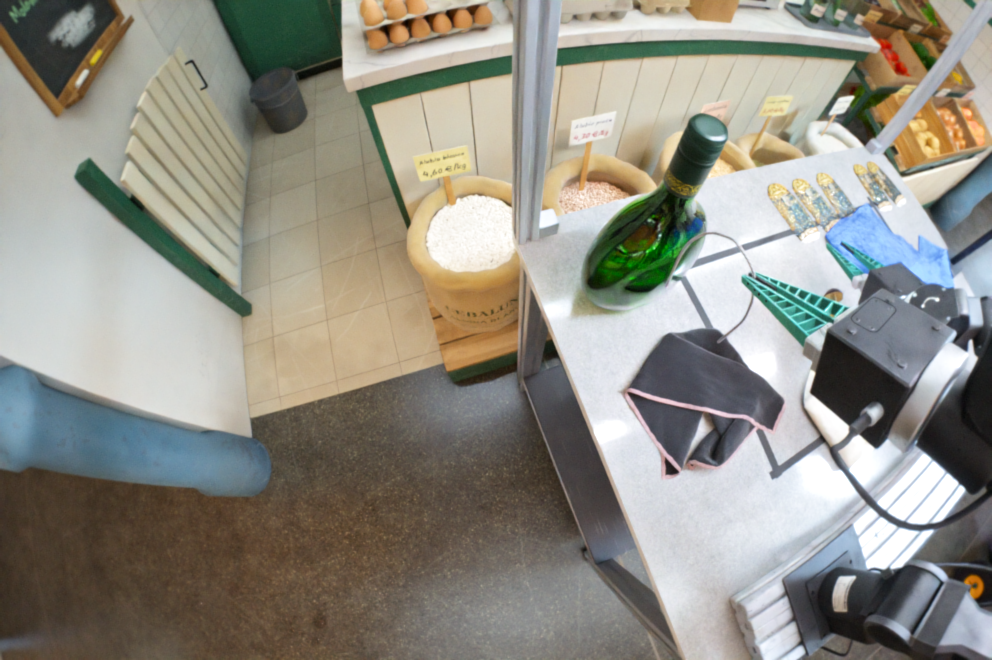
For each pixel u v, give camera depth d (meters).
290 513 1.154
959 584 0.188
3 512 0.806
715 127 0.298
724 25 0.905
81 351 0.568
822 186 0.656
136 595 0.884
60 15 0.439
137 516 1.038
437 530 1.179
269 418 1.290
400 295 1.524
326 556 1.104
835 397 0.213
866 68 1.202
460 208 1.086
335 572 1.084
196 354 1.063
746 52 1.024
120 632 0.777
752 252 0.583
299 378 1.363
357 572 1.093
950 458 0.136
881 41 1.226
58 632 0.639
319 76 2.116
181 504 1.100
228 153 1.416
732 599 0.369
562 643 1.028
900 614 0.207
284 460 1.231
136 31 0.815
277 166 1.793
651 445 0.459
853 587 0.286
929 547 1.090
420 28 0.739
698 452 0.443
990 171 1.408
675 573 0.393
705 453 0.442
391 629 1.016
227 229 1.327
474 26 0.776
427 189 1.198
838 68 1.206
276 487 1.187
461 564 1.135
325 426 1.298
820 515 0.417
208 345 1.149
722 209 0.615
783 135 1.554
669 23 0.874
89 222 0.652
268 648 0.917
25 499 0.896
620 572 0.826
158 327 0.895
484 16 0.768
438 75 0.835
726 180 0.643
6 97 0.330
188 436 0.870
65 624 0.681
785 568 0.376
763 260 0.578
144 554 0.975
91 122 0.651
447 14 0.800
